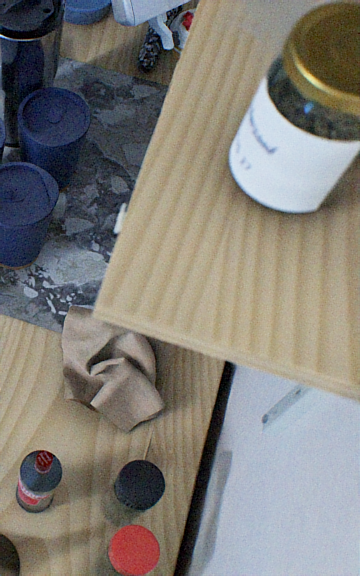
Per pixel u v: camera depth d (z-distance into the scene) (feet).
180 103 1.552
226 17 1.660
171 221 1.425
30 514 2.626
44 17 2.748
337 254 1.400
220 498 2.492
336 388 1.314
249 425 2.425
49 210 2.683
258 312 1.344
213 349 1.343
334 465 1.594
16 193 2.727
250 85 1.577
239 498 2.256
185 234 1.413
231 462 2.503
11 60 2.798
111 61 3.557
